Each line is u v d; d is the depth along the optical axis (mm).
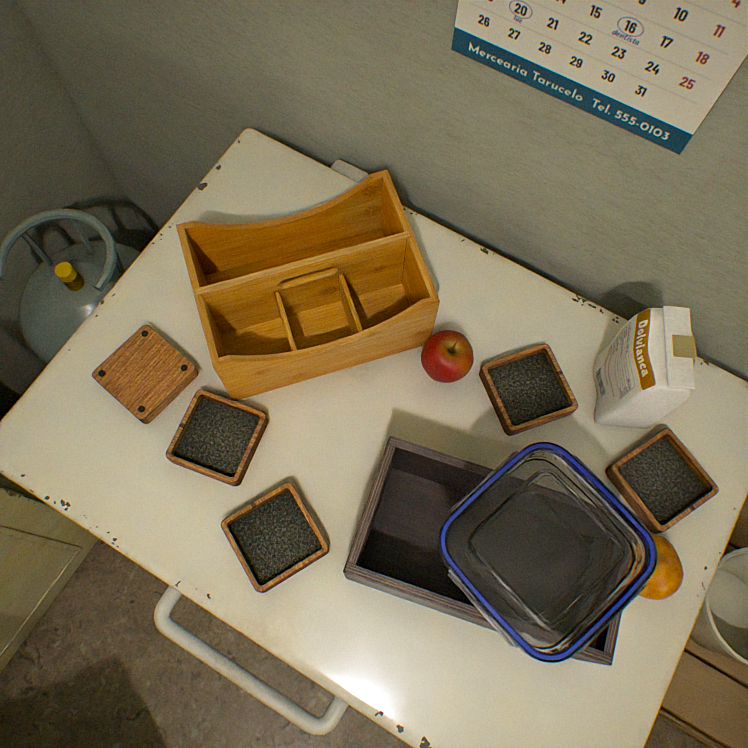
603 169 755
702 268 802
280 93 962
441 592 738
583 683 715
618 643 730
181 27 956
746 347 880
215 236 797
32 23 1181
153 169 1436
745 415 821
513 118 763
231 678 735
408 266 800
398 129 888
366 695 709
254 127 1076
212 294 744
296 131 1021
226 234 800
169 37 993
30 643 1507
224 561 754
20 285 1505
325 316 849
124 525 767
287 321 772
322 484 786
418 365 839
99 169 1541
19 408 813
